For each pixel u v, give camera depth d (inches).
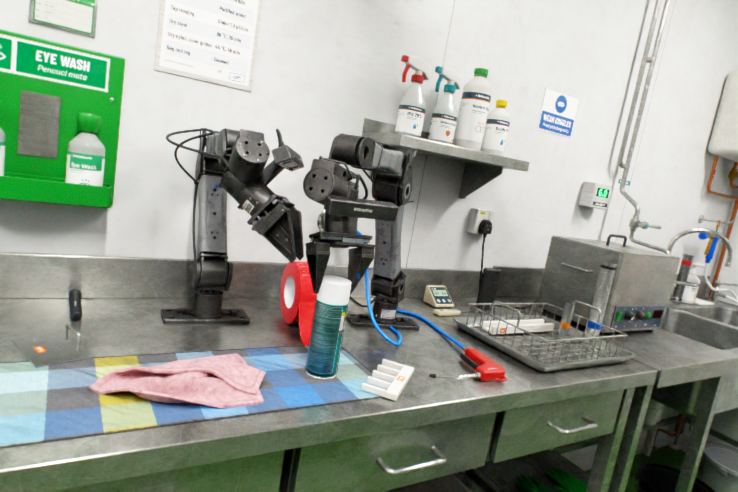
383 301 50.17
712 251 98.47
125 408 28.13
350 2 52.16
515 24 64.41
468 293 69.59
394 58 56.32
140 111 44.25
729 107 92.12
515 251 73.97
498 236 71.39
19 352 32.62
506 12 63.22
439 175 63.37
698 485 78.76
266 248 53.32
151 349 36.36
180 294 48.81
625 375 48.16
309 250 35.19
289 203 36.82
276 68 49.67
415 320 54.62
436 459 35.90
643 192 88.01
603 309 59.02
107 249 45.31
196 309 43.24
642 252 64.22
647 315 64.50
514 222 72.48
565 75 71.29
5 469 21.93
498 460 42.23
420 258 64.75
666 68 83.49
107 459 24.07
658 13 79.17
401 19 55.70
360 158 35.15
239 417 29.24
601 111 77.18
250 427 28.39
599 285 58.96
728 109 92.24
